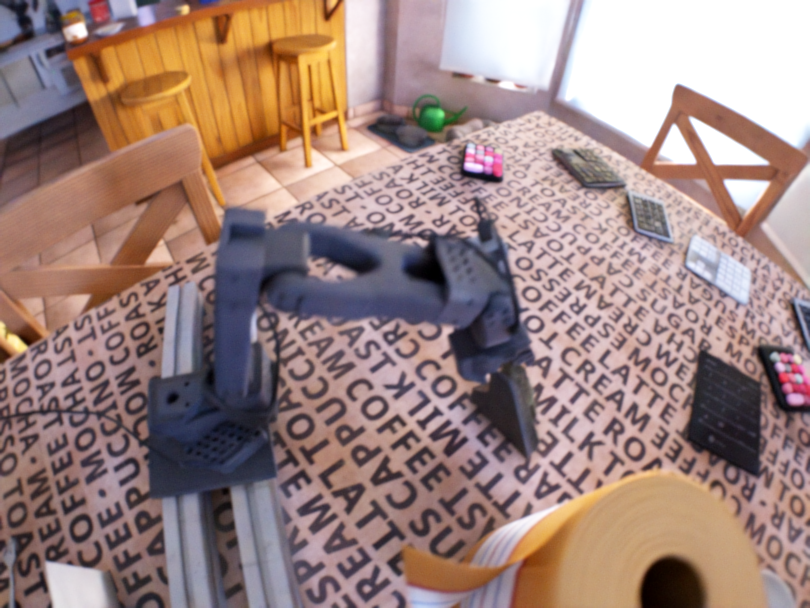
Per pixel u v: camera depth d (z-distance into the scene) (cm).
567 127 93.1
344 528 35.2
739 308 56.8
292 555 33.0
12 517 30.1
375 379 46.1
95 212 51.4
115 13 130.7
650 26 143.8
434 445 41.4
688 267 61.8
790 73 107.1
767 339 52.7
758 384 46.2
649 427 43.0
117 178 51.2
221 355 22.1
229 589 30.2
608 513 16.2
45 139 239.7
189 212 180.7
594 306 55.1
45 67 269.4
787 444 40.5
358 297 20.7
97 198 50.5
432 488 38.3
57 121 260.6
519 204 69.5
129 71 139.0
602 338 51.5
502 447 41.4
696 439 41.1
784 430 42.0
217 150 198.7
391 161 214.8
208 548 30.3
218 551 32.4
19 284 47.5
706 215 73.9
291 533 34.4
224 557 32.1
